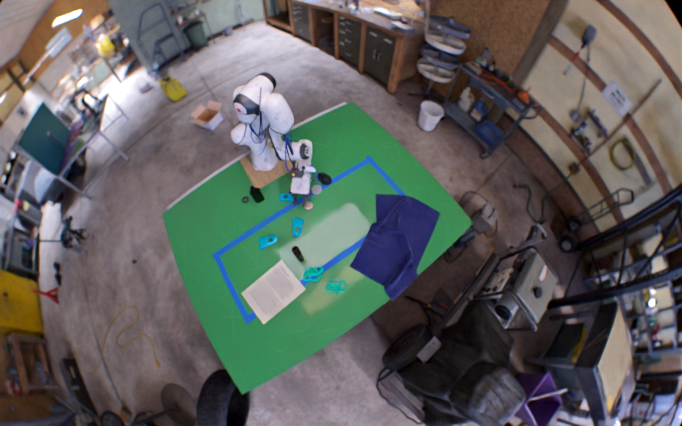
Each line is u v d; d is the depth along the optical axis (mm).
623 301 1050
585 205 1636
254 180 1368
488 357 916
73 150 1667
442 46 1747
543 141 1866
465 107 2292
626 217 1053
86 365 1341
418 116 2557
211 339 1027
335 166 1406
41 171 1626
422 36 2033
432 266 1877
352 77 2873
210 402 997
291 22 3206
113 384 1331
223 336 1037
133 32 2339
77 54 2730
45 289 1641
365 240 1209
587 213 1638
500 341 1144
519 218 2031
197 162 2352
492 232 1978
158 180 2289
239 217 1289
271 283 1147
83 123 1911
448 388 873
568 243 1730
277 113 824
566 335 1208
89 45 2924
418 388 1024
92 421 796
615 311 729
